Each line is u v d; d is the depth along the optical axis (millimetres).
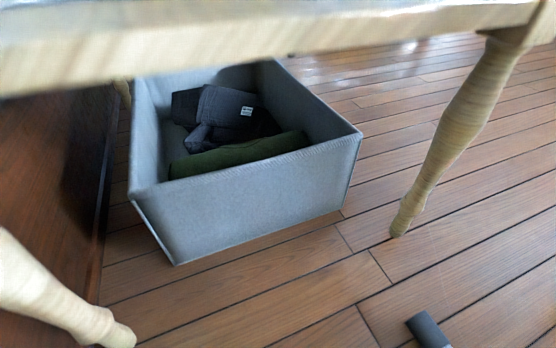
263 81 605
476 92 208
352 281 324
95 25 91
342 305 303
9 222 219
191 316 292
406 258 348
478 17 142
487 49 194
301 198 345
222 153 396
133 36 87
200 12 108
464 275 331
